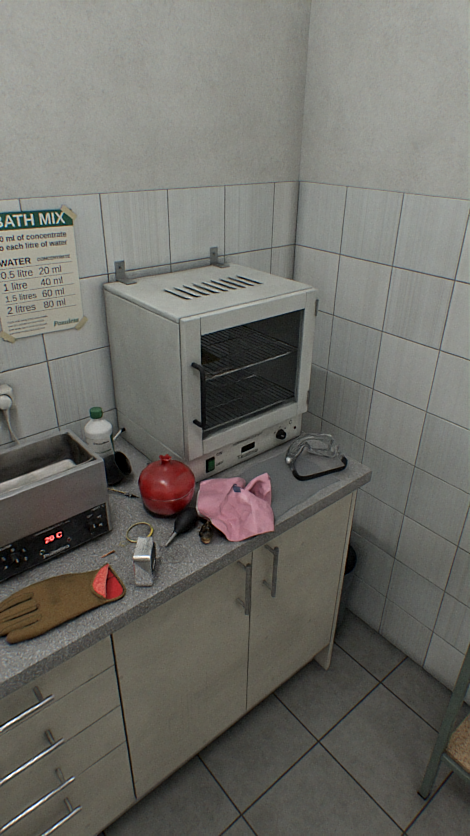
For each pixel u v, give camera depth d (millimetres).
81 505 1145
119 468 1431
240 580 1341
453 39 1239
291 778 1622
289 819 1526
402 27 1320
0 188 1169
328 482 1430
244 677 1556
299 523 1420
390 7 1328
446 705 1836
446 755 1458
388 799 1575
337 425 1917
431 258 1443
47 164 1212
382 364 1679
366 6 1374
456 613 1755
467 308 1407
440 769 1652
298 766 1653
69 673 1065
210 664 1404
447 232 1387
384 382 1694
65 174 1246
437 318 1484
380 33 1367
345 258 1665
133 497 1356
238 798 1571
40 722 1065
